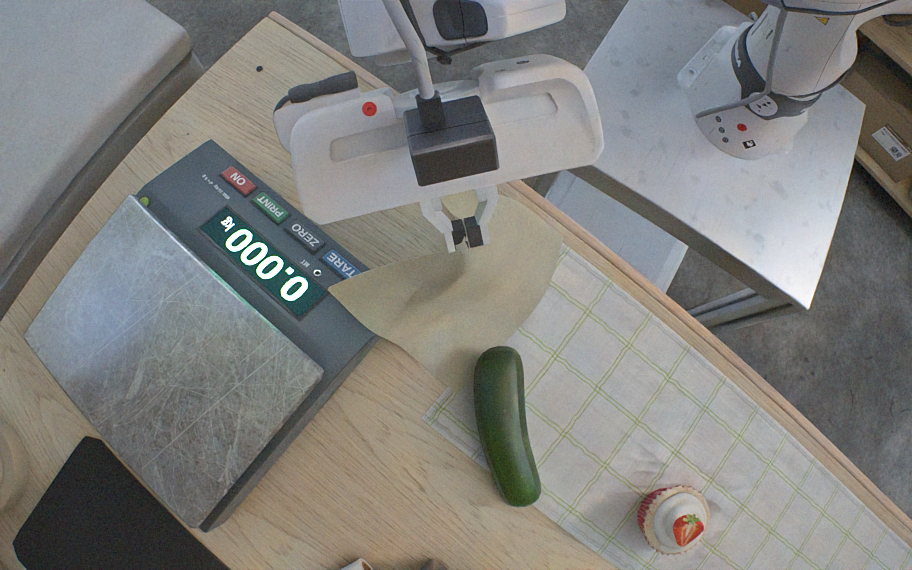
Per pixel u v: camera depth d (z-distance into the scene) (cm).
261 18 162.2
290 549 49.0
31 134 61.5
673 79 67.7
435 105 26.5
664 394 52.5
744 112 58.7
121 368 43.9
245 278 47.7
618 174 64.7
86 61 63.7
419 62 24.5
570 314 53.9
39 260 68.3
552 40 161.9
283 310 47.3
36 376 51.4
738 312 75.7
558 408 52.1
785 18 39.5
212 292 45.4
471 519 50.0
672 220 65.0
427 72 25.0
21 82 63.2
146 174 56.1
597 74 67.4
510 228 46.4
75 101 62.4
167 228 46.8
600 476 50.9
